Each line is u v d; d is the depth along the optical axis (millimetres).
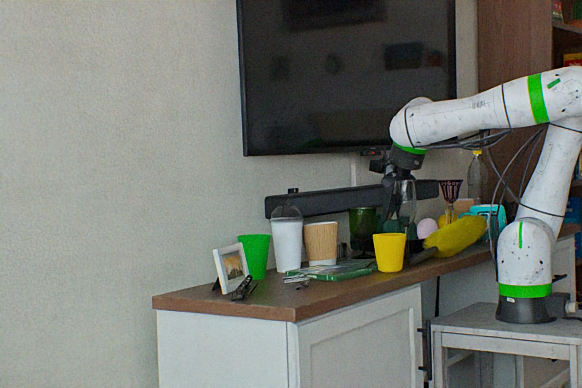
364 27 2635
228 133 2255
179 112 2104
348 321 1947
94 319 1893
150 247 2027
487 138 2282
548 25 3374
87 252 1875
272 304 1796
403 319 2181
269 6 2241
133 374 1990
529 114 2206
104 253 1913
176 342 1949
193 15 2145
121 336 1958
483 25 3514
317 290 1949
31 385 1766
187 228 2129
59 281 1816
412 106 2365
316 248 2299
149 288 2026
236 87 2282
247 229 2323
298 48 2349
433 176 3247
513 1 3442
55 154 1805
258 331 1822
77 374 1859
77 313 1856
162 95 2056
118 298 1948
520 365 2834
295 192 2489
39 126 1773
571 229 3195
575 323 2217
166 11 2068
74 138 1844
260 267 2136
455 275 2918
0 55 1702
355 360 1990
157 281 2047
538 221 2320
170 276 2083
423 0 2955
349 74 2566
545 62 3390
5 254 1712
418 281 2197
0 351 1707
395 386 2148
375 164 2556
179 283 2108
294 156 2501
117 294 1946
